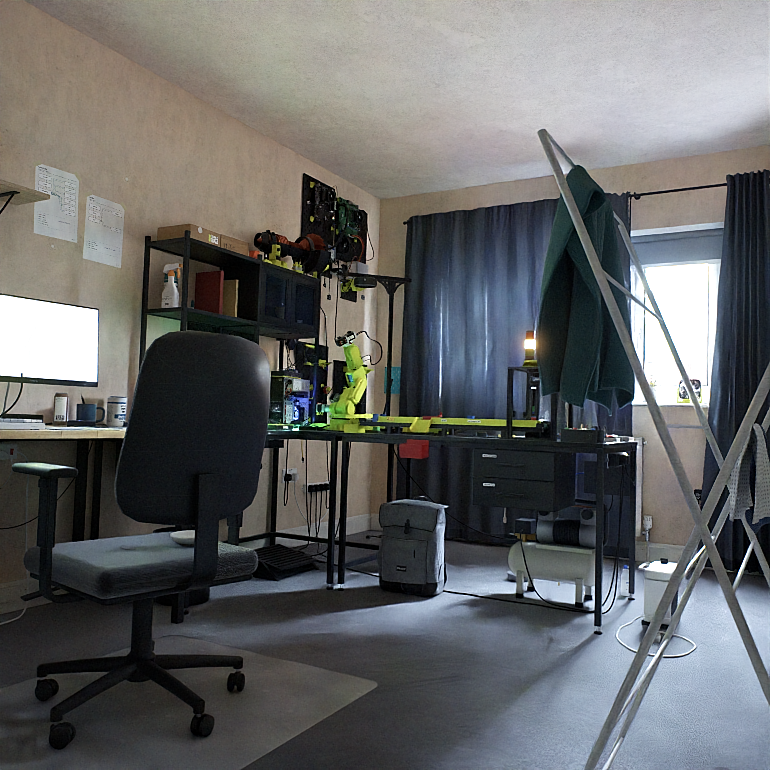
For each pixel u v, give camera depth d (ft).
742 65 10.965
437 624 9.637
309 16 9.990
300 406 14.038
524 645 8.839
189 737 6.045
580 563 10.857
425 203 17.562
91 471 10.771
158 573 6.035
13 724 6.190
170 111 12.112
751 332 13.474
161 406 5.799
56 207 10.250
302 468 15.366
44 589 5.939
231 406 6.235
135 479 5.803
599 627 9.733
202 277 12.159
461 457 16.388
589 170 15.647
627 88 11.824
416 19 9.983
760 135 13.538
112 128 11.088
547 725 6.508
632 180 15.189
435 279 16.768
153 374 5.749
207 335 6.006
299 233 15.255
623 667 8.142
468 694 7.191
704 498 13.815
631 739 6.270
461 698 7.082
